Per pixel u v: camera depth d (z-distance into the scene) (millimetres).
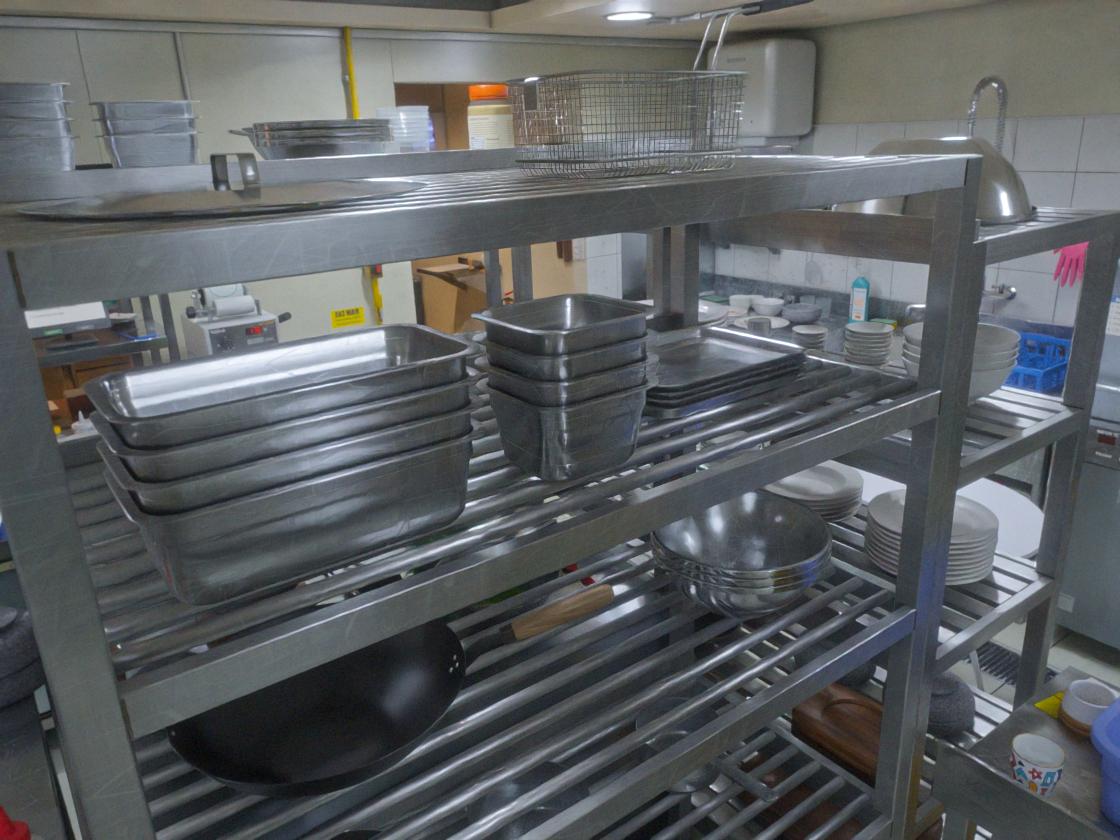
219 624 691
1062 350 3424
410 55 3502
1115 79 3081
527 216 708
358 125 1277
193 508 663
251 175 765
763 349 1295
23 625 1601
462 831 927
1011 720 1583
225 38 3073
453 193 842
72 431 3082
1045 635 1724
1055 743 1392
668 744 1635
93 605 573
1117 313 2587
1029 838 1327
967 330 1234
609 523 855
